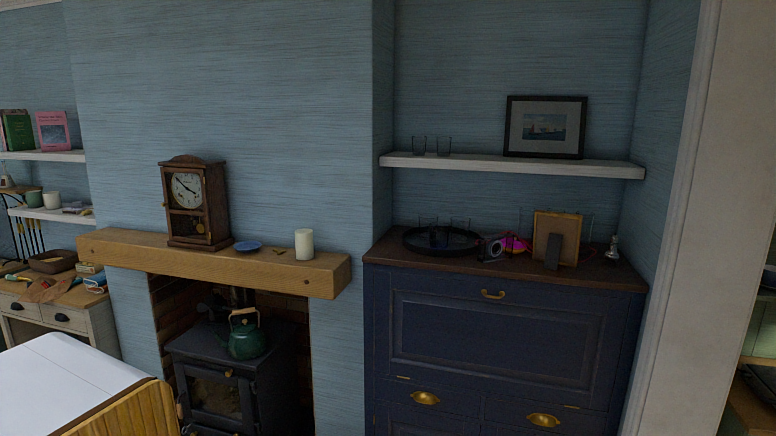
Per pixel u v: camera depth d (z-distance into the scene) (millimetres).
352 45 1419
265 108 1572
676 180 1036
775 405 1233
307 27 1448
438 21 1599
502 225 1727
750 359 1517
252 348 1772
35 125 2362
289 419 2102
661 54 1246
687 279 1043
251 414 1805
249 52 1534
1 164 2539
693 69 972
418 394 1538
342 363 1768
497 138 1646
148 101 1720
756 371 1370
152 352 2104
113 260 1758
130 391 1034
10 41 2263
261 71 1539
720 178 966
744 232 979
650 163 1289
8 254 2606
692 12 1035
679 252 1033
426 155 1612
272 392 1912
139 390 1014
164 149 1757
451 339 1456
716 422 1115
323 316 1735
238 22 1516
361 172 1526
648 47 1370
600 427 1377
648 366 1133
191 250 1638
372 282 1485
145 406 1030
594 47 1469
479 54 1587
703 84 934
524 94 1577
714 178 970
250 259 1550
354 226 1589
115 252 1742
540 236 1384
